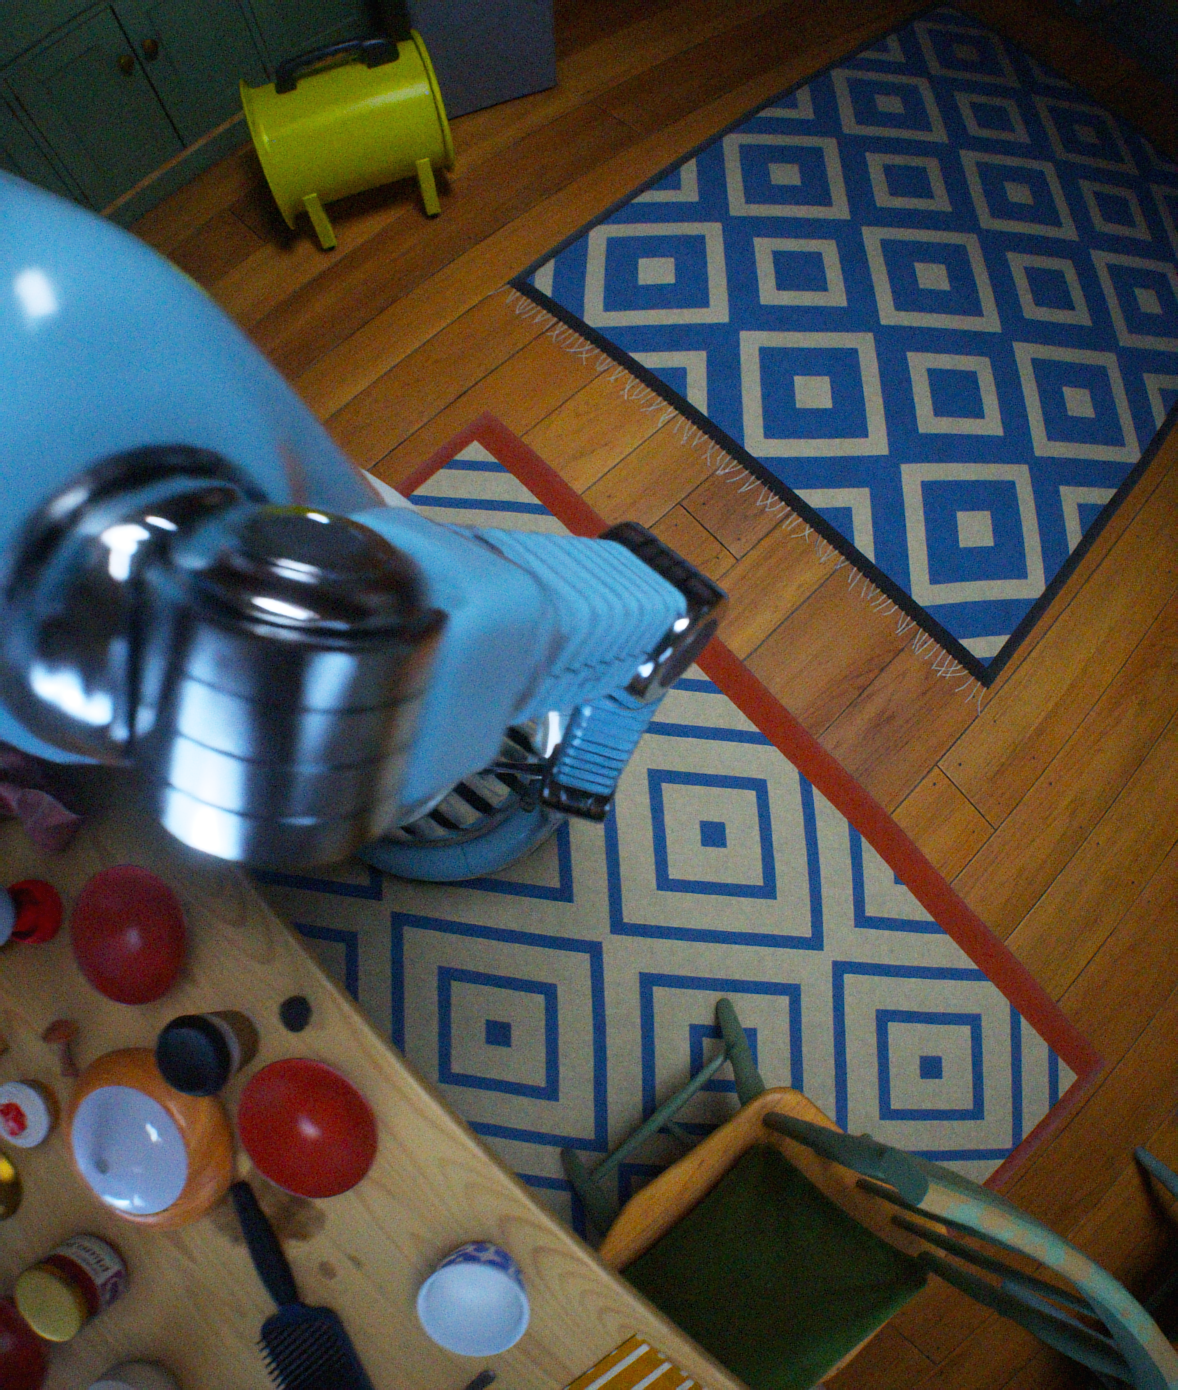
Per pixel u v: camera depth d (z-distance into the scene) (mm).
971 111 1784
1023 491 1534
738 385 1593
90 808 678
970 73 1823
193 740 213
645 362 1609
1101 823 1395
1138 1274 1192
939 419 1570
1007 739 1435
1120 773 1413
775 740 1443
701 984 1359
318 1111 619
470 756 299
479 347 1633
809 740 1442
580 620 345
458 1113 701
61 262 193
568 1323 586
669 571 492
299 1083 612
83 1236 586
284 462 290
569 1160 1241
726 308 1634
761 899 1386
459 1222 608
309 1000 651
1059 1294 555
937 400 1580
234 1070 566
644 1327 583
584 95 1803
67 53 1249
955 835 1402
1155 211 1713
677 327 1626
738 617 1497
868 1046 1325
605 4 1900
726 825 1414
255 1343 582
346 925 1395
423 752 269
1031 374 1593
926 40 1857
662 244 1677
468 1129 642
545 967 1372
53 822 650
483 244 1695
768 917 1379
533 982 1367
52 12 1144
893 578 1500
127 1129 537
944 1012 1331
